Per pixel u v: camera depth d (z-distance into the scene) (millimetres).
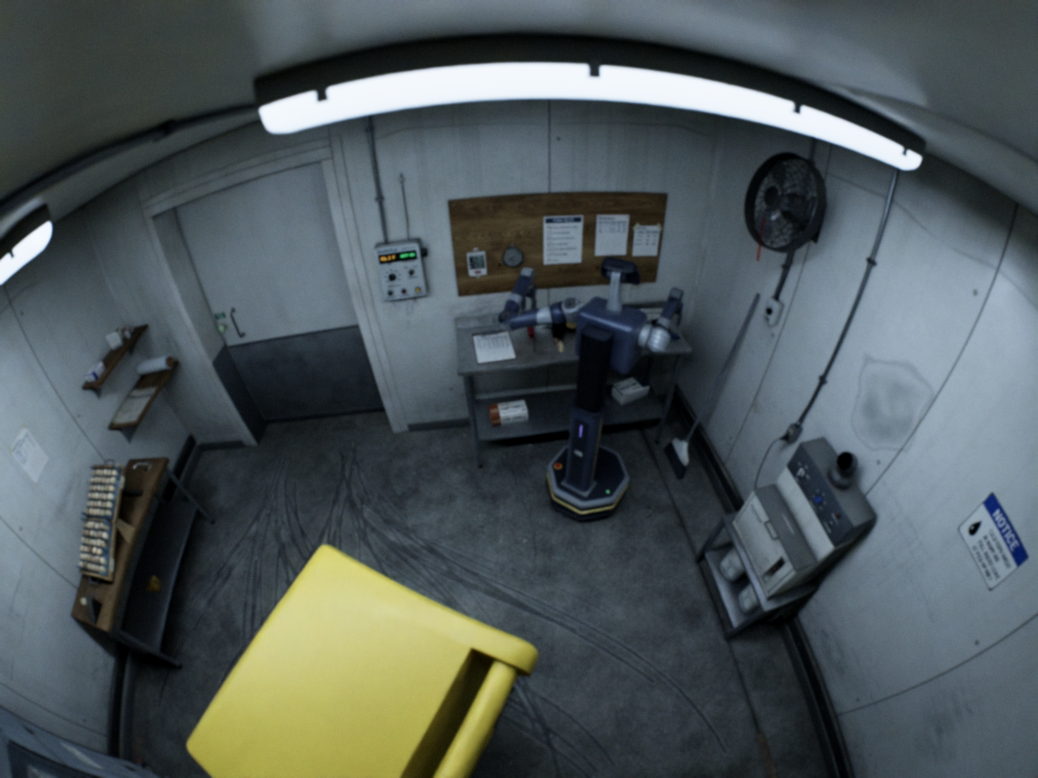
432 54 386
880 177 1003
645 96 468
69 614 999
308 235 2284
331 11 176
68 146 159
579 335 1897
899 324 1082
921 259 919
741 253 2068
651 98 473
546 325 2613
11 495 808
